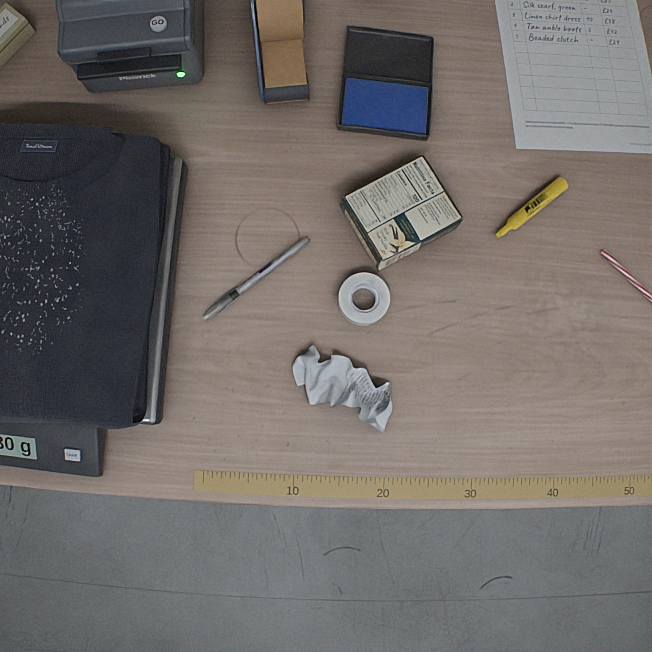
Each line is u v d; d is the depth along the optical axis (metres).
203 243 0.723
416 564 1.553
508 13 0.760
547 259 0.724
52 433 0.661
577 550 1.556
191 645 1.525
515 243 0.726
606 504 0.692
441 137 0.740
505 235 0.727
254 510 1.567
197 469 0.695
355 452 0.698
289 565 1.552
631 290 0.720
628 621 1.534
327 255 0.723
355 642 1.529
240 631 1.531
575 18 0.761
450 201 0.696
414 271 0.721
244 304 0.716
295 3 0.643
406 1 0.761
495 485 0.694
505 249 0.725
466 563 1.553
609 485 0.694
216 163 0.734
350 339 0.712
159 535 1.558
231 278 0.719
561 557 1.554
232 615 1.536
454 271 0.721
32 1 0.760
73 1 0.623
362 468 0.696
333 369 0.699
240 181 0.732
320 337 0.712
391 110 0.728
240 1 0.760
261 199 0.729
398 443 0.700
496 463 0.697
